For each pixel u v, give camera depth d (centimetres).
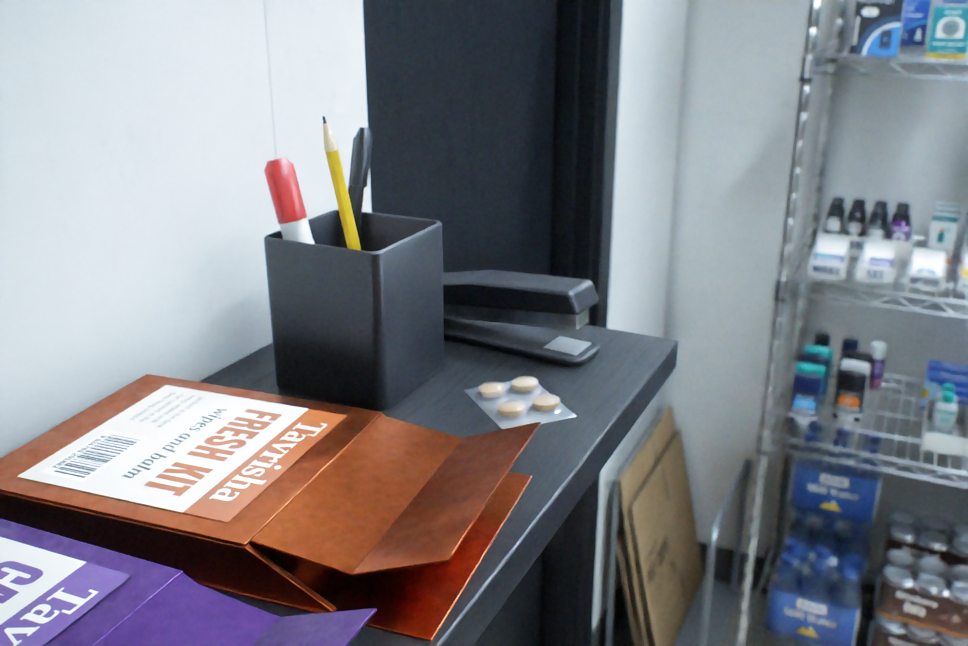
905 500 233.6
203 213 56.1
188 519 38.7
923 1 185.7
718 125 224.6
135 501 40.0
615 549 220.8
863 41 169.5
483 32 148.5
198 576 38.5
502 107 157.6
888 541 217.7
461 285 62.3
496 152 158.7
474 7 145.1
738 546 251.4
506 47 155.2
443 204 147.9
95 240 49.1
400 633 35.6
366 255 50.3
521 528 42.4
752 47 215.7
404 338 54.2
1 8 42.2
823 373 200.4
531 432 43.8
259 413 47.9
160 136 52.1
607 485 218.6
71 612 33.0
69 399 49.1
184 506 39.6
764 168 223.1
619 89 176.1
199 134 54.8
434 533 36.9
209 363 58.7
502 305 61.0
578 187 177.6
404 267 52.9
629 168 195.9
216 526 38.2
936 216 190.9
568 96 171.6
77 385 49.5
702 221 233.6
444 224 149.2
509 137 161.4
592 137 173.3
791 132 217.8
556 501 45.1
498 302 61.1
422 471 43.4
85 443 44.9
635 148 197.6
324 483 41.6
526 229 172.8
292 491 40.8
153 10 50.2
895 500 234.7
